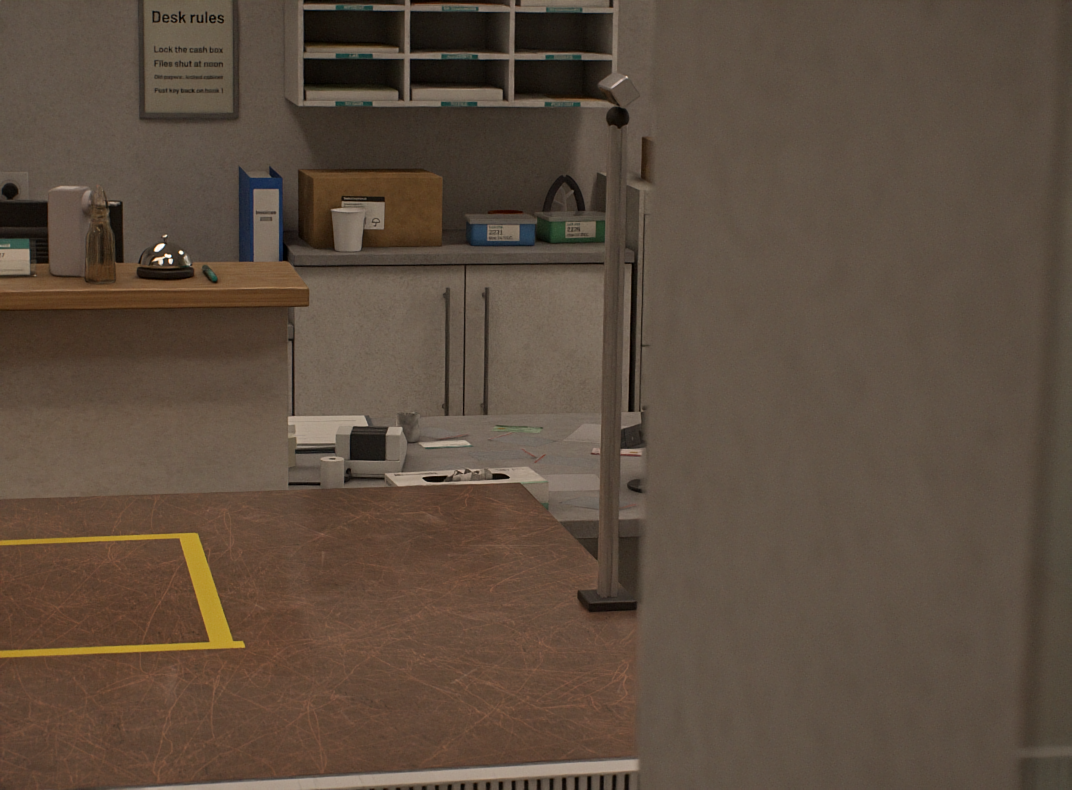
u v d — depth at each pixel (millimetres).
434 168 6030
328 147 5969
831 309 493
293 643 2803
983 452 415
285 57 5864
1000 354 407
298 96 5608
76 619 2886
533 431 4403
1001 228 406
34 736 2464
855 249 478
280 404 3729
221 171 5928
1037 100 390
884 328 462
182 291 3559
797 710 520
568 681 2677
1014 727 405
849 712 487
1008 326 404
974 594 421
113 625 2863
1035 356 393
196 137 5901
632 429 3949
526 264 5649
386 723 2524
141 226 5913
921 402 444
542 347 5690
